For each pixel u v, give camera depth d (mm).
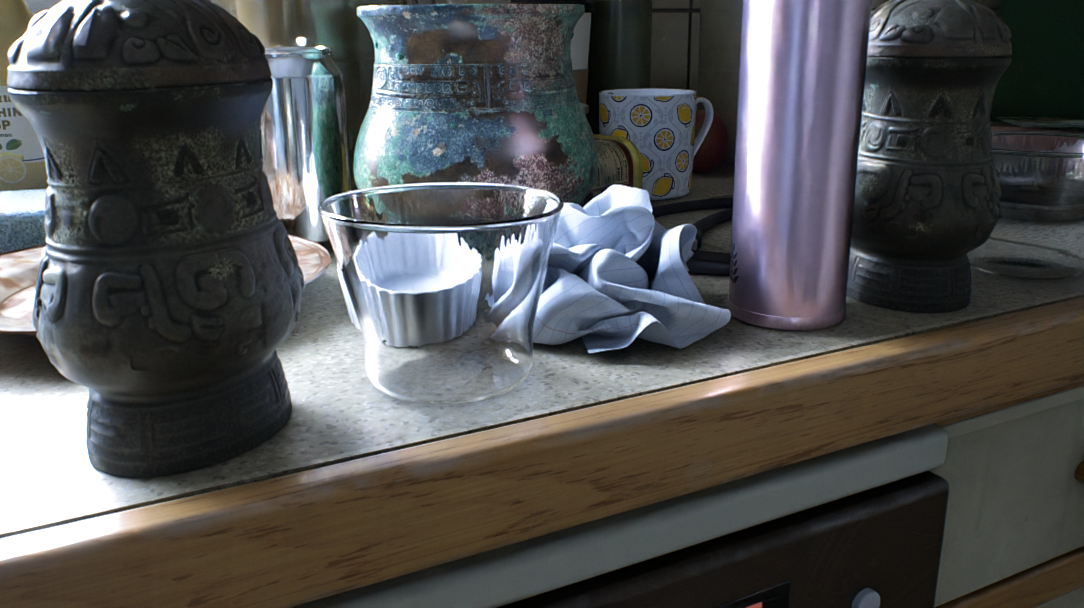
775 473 424
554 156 534
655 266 455
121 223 273
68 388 373
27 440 326
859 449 447
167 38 267
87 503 282
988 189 438
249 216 303
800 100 402
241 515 278
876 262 467
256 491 288
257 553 283
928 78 425
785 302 429
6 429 335
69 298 275
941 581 529
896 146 442
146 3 273
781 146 410
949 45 415
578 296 399
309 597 296
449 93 519
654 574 392
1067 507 571
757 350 408
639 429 341
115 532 265
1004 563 554
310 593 295
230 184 296
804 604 439
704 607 407
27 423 340
